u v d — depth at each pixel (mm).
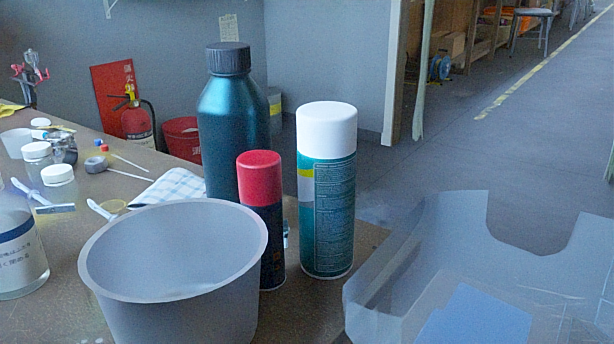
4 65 1862
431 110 3402
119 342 389
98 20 2123
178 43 2507
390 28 2525
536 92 3773
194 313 357
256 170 438
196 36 2593
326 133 440
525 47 5431
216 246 489
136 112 2208
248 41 2935
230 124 504
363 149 2759
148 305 345
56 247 581
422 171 2477
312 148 451
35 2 1898
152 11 2334
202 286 505
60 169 665
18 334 450
